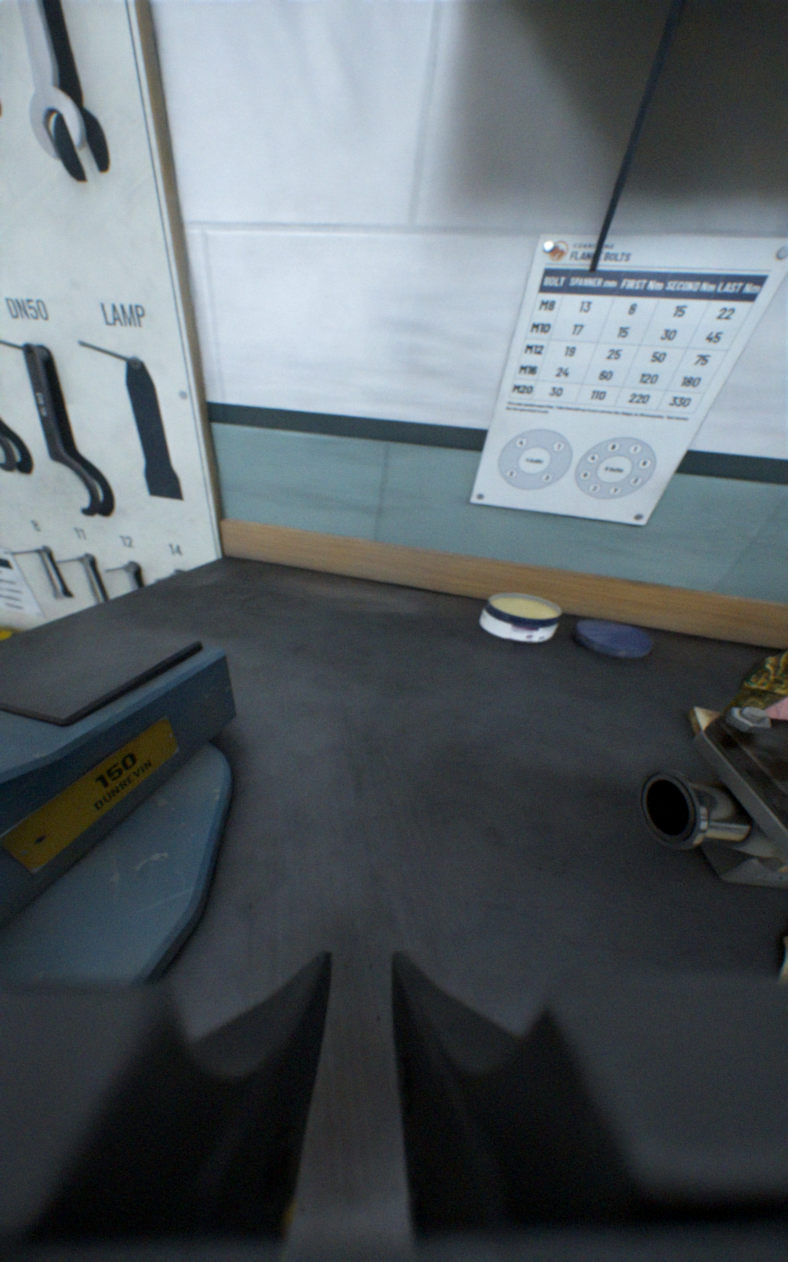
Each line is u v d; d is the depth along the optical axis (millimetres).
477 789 280
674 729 360
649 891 227
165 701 218
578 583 541
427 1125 58
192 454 591
